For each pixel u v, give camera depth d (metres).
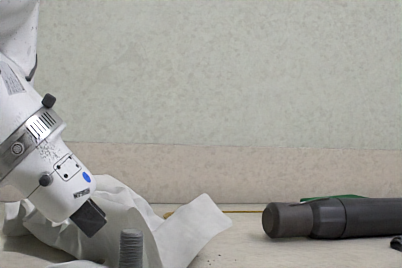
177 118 1.149
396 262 0.817
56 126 0.580
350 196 1.087
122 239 0.604
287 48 1.192
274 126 1.196
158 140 1.143
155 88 1.135
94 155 1.095
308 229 0.902
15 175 0.563
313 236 0.916
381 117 1.253
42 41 1.079
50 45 1.083
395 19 1.246
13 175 0.563
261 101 1.186
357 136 1.242
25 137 0.562
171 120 1.146
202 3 1.145
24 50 0.639
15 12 0.577
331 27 1.212
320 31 1.207
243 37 1.169
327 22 1.209
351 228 0.918
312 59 1.207
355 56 1.229
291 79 1.199
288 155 1.186
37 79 1.081
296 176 1.193
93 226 0.587
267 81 1.187
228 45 1.163
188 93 1.150
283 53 1.191
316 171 1.203
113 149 1.103
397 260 0.827
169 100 1.143
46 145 0.566
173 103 1.145
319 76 1.213
